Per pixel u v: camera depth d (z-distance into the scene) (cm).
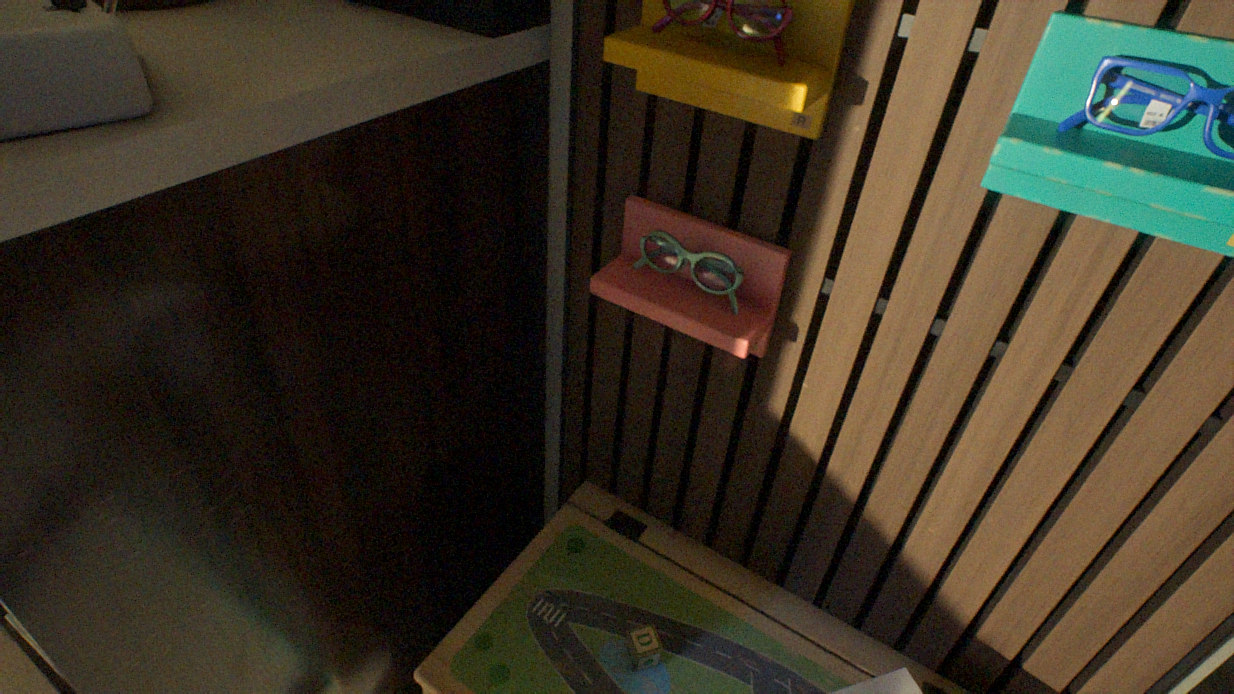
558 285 87.2
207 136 44.1
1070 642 68.0
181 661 58.8
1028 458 61.1
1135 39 42.6
